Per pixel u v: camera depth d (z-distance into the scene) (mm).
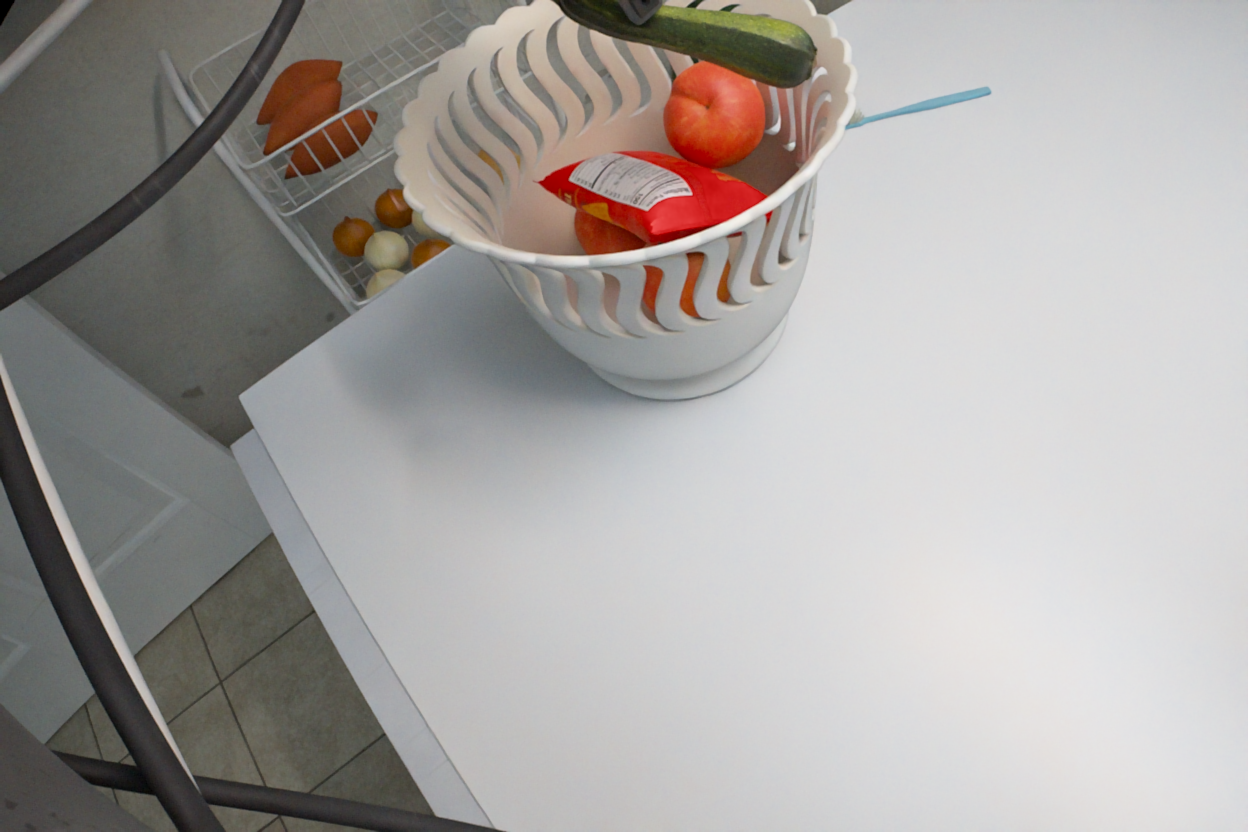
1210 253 699
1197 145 775
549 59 1367
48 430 1000
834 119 468
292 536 633
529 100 595
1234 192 736
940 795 490
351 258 1366
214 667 1332
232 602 1395
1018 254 716
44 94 840
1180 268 692
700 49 432
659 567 588
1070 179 761
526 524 617
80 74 862
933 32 908
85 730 1278
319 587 607
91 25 832
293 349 1406
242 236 1191
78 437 1043
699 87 557
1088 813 474
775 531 595
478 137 562
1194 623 529
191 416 1337
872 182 781
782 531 594
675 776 510
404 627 580
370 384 705
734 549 590
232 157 843
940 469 610
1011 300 689
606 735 528
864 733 514
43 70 818
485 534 615
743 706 530
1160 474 590
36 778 74
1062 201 746
